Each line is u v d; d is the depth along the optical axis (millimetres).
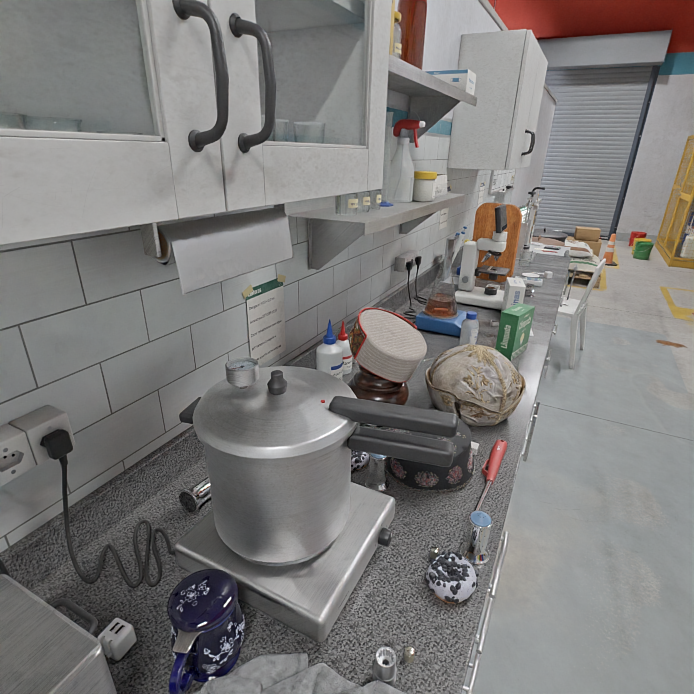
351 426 621
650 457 2498
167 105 408
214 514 686
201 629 522
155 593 686
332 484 637
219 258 720
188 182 447
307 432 584
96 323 716
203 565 673
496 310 1969
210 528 727
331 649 616
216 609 537
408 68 1052
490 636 1549
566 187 8995
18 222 320
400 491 906
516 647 1517
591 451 2535
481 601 688
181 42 407
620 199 8634
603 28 7929
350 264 1494
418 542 788
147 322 805
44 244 621
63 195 343
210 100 451
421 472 867
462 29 2014
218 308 964
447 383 1100
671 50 7635
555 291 2268
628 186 8590
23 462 613
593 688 1406
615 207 8736
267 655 592
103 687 436
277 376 637
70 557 696
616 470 2387
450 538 798
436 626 650
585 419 2842
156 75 397
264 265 824
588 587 1735
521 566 1815
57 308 656
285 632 636
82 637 431
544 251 4013
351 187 756
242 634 581
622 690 1402
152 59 390
